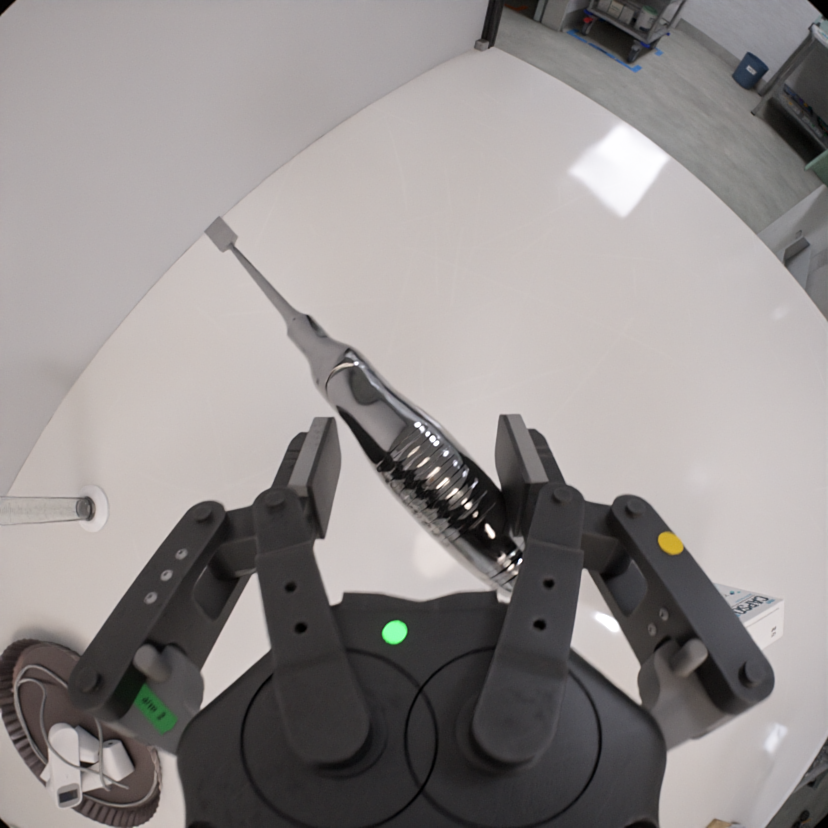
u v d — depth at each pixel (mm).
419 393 380
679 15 1803
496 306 402
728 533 372
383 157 433
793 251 920
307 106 374
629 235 434
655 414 392
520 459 106
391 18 336
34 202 197
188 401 366
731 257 446
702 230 450
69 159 200
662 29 1565
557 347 398
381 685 56
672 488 378
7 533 321
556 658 53
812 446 401
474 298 402
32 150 166
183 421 362
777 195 1580
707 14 1634
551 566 69
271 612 61
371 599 72
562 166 449
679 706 50
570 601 62
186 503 348
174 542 79
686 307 421
